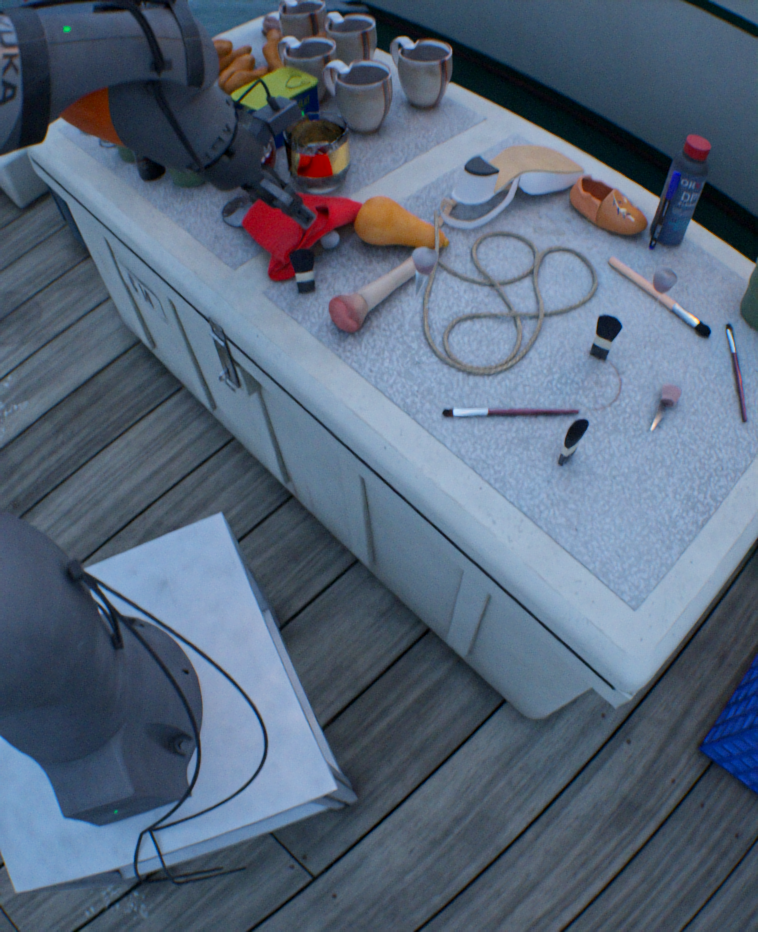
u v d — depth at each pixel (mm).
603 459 755
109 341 1601
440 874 1062
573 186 926
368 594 1306
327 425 822
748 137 1857
